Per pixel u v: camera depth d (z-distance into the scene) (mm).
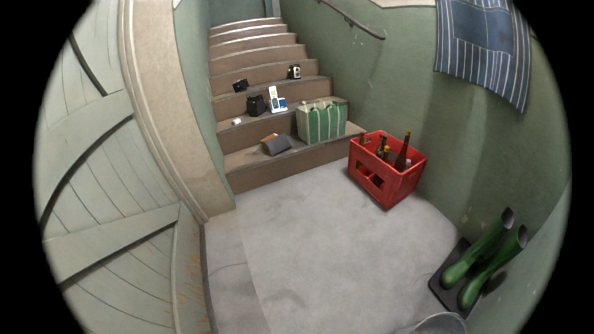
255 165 993
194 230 760
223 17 1968
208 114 896
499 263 247
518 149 243
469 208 563
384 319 422
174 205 607
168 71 427
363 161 923
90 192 157
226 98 1115
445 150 659
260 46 1527
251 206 972
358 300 512
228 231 833
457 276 413
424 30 460
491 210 423
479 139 447
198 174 736
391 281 547
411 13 454
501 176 357
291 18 1542
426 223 734
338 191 1012
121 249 218
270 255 717
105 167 232
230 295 553
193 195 782
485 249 340
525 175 217
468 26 224
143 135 472
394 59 737
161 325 198
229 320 458
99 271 106
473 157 502
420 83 658
